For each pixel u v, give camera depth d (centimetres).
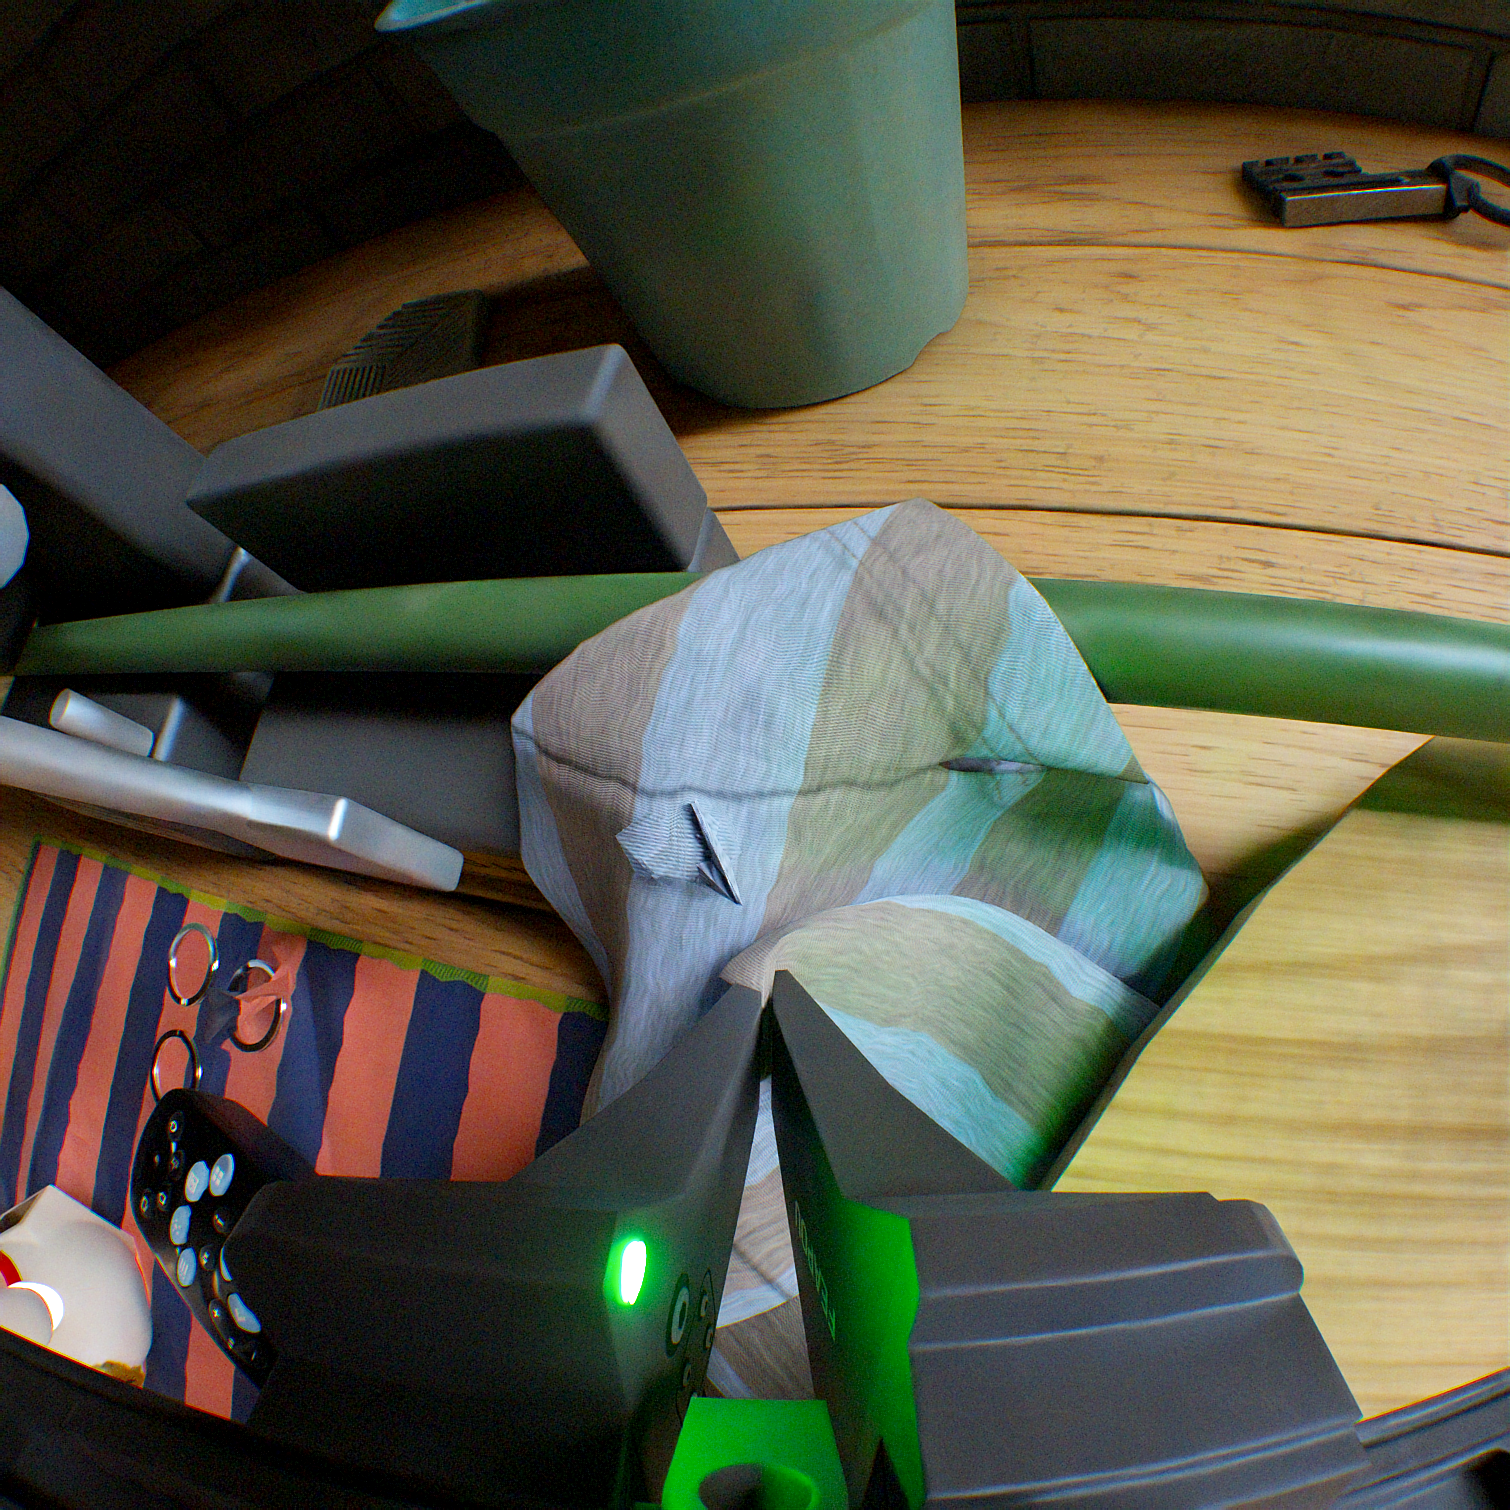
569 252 33.6
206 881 26.9
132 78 29.3
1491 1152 9.3
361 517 16.9
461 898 23.1
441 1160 20.1
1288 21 21.0
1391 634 9.5
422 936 22.9
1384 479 18.4
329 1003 23.0
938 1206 5.5
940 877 16.0
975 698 11.6
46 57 26.4
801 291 20.3
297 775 19.1
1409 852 11.4
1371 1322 9.1
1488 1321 8.3
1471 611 16.5
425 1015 21.8
